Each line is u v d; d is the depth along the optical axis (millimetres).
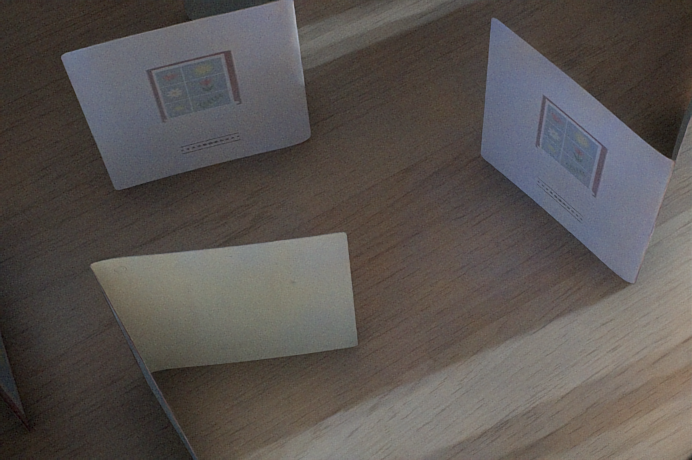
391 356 777
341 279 699
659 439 755
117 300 687
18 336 784
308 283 697
